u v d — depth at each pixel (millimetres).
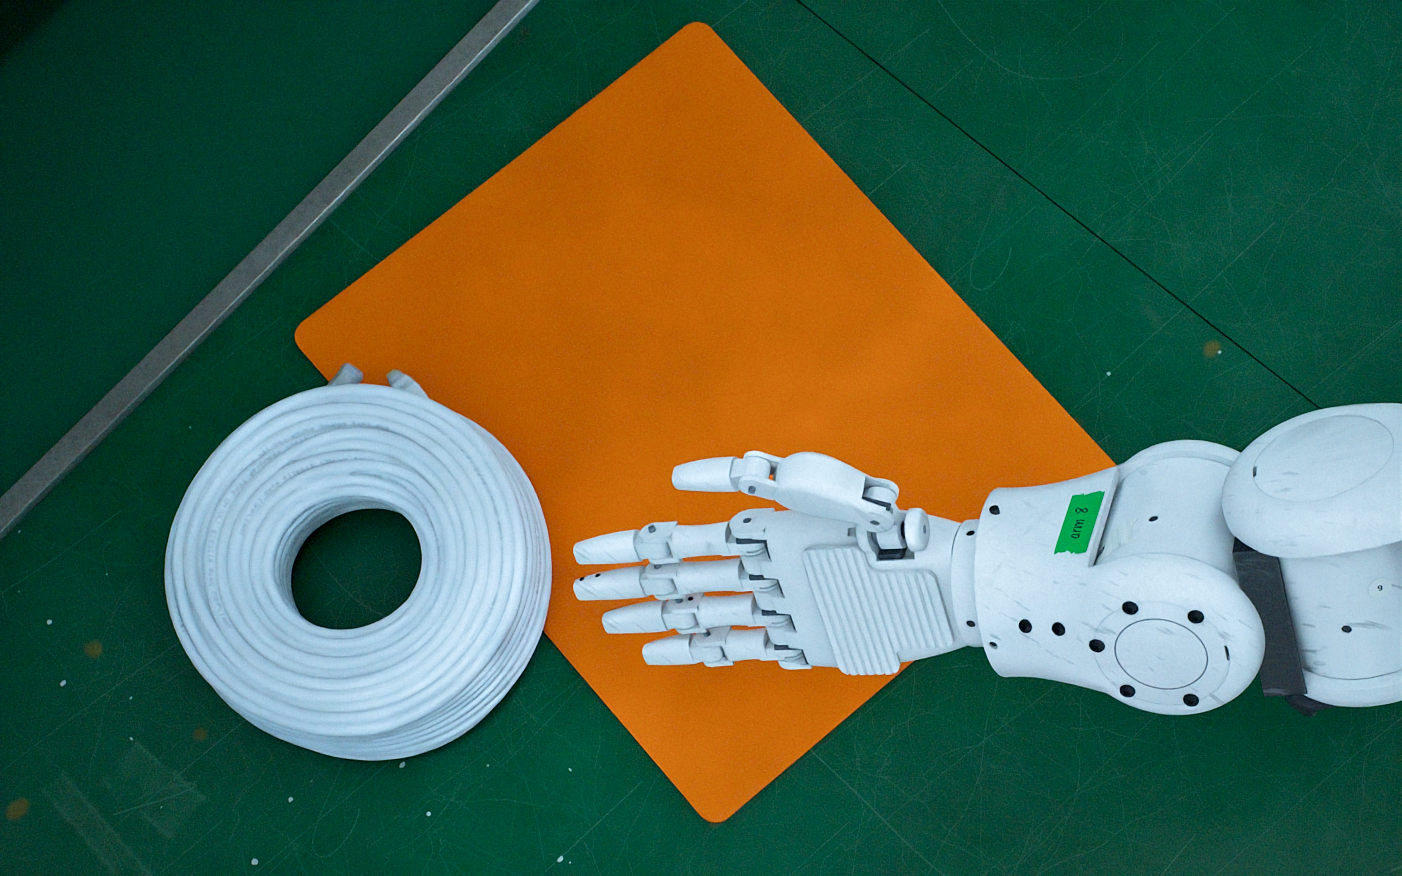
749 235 1180
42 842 1109
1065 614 930
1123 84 1201
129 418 1162
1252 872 1097
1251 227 1180
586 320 1169
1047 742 1114
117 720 1124
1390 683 916
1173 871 1098
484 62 1209
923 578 975
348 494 1097
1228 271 1174
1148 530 931
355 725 1067
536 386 1161
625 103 1199
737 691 1120
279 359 1169
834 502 944
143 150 1198
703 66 1204
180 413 1162
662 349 1165
